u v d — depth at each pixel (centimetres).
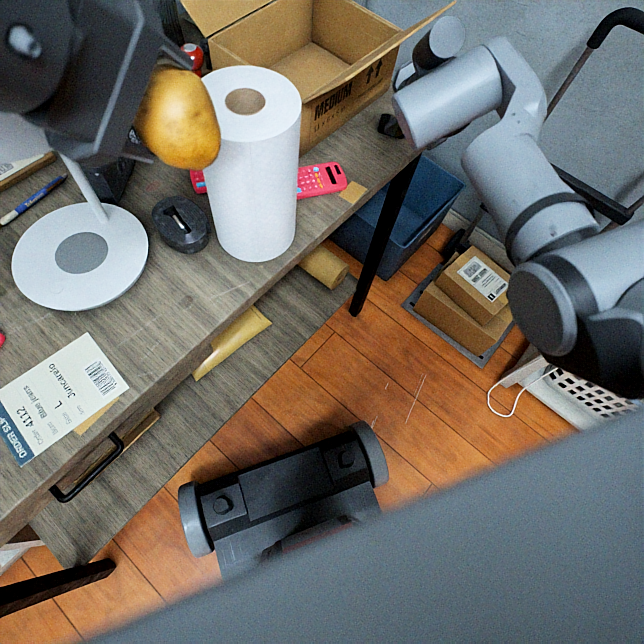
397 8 133.5
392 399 147.3
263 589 6.1
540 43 114.0
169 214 65.0
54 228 62.5
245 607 5.9
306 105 65.2
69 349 56.3
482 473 7.4
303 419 142.2
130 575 119.8
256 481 115.0
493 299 137.6
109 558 119.9
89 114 27.4
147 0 27.6
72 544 105.6
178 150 34.9
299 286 141.9
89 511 108.9
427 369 153.0
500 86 41.8
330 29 82.4
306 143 72.6
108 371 55.4
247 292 62.0
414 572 5.8
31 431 51.5
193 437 118.7
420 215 181.9
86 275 59.5
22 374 54.6
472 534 6.2
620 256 29.8
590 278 29.3
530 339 34.7
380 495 133.6
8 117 34.3
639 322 26.6
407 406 146.6
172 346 57.7
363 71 71.6
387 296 164.8
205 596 6.2
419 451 140.3
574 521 6.0
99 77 26.5
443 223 181.7
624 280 29.2
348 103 74.7
